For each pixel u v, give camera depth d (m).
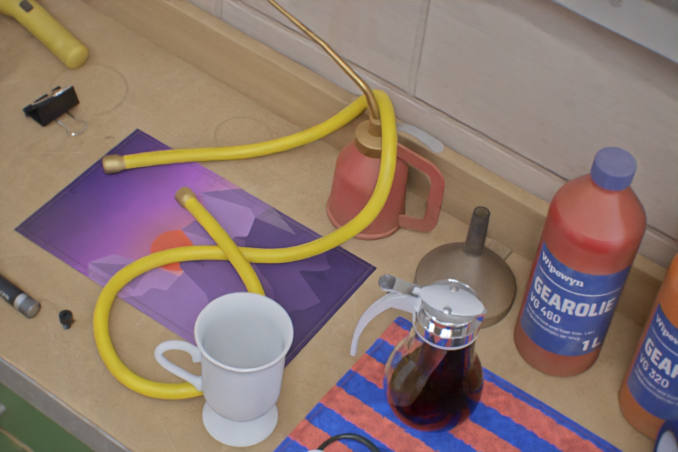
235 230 1.349
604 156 1.109
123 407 1.200
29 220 1.335
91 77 1.484
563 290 1.173
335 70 1.400
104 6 1.545
